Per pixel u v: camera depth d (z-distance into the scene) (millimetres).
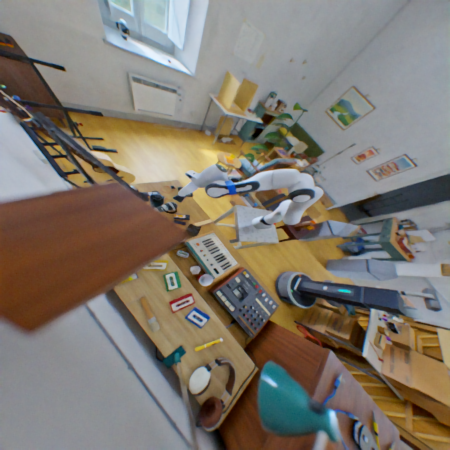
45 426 164
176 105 2022
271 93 2460
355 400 527
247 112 2446
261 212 1274
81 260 132
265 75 2207
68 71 1364
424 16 1991
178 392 480
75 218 147
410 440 942
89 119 1715
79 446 177
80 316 328
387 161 2967
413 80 2298
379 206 4883
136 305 503
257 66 2028
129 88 1679
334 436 216
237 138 3258
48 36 1145
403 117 2549
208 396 483
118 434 226
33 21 1061
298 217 815
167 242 183
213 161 2462
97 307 410
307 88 2824
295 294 1644
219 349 558
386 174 3068
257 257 1950
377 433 499
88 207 158
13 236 118
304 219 2089
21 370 179
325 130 3381
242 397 546
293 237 1836
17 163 622
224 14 1417
